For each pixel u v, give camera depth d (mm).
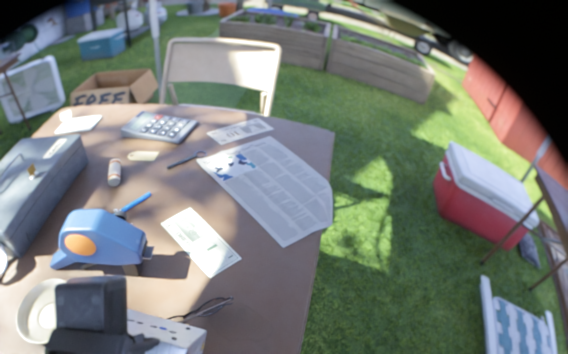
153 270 586
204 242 608
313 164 703
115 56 2420
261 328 551
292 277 586
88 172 688
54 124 791
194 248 603
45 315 548
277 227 625
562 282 1482
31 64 1530
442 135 2011
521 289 1468
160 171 682
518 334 1264
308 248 610
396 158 1786
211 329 548
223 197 652
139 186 665
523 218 1074
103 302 271
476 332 1351
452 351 1311
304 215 639
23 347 531
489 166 1357
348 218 1552
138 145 723
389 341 1312
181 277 581
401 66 1917
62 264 566
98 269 587
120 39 2349
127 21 2210
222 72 1056
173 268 588
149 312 557
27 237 592
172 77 1083
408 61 1943
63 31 3152
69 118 797
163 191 658
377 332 1328
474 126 2234
